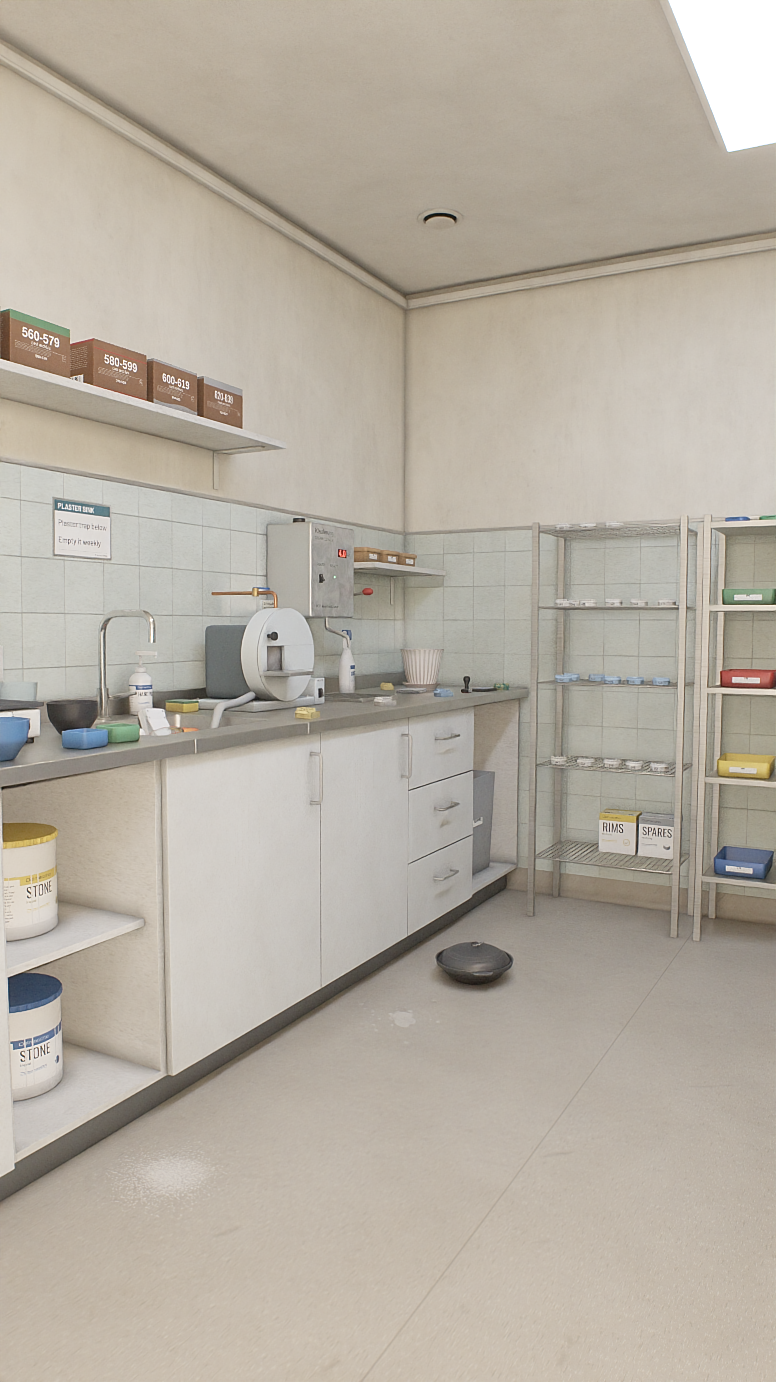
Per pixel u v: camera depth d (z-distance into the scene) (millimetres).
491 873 4050
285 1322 1544
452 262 3936
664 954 3370
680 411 3782
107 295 2743
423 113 2764
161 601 2995
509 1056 2560
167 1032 2218
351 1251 1734
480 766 4273
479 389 4195
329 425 3820
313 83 2604
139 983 2225
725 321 3677
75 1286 1622
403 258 3896
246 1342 1497
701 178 3147
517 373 4106
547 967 3245
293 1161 2039
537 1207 1871
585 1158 2050
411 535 4396
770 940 3511
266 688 2969
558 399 4024
